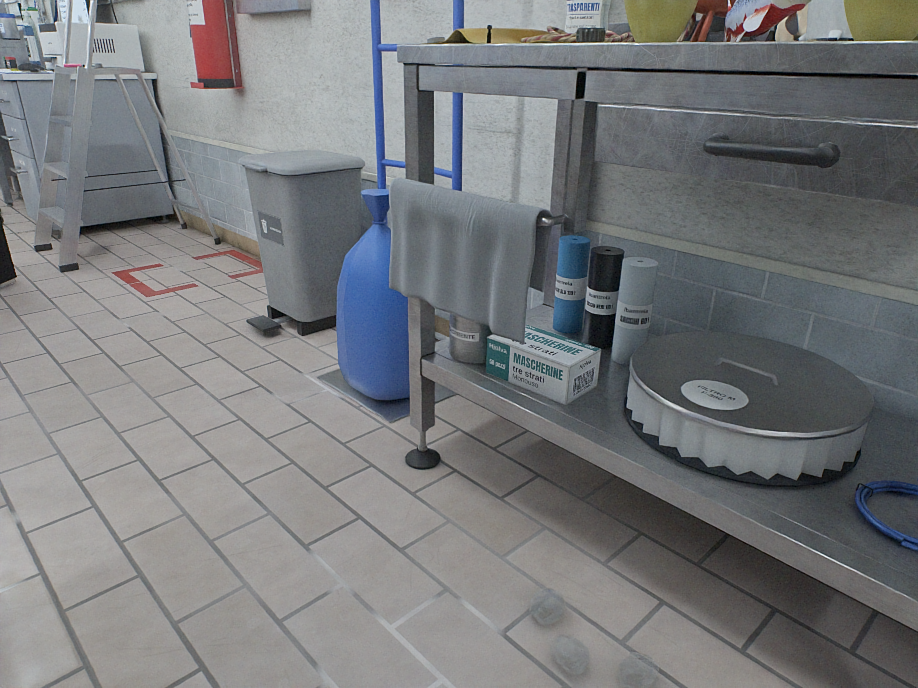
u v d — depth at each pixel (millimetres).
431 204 1094
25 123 2923
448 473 1427
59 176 3075
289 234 1969
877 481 944
